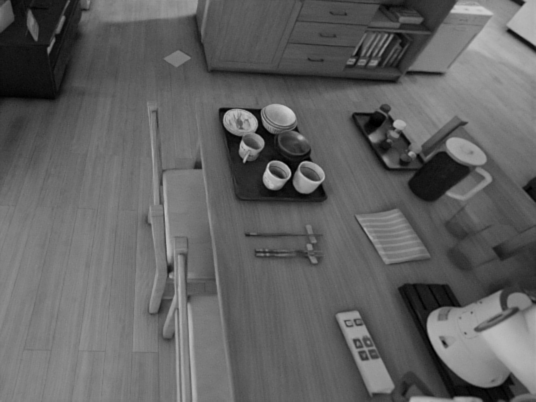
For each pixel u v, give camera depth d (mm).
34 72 2261
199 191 1433
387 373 767
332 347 815
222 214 1052
